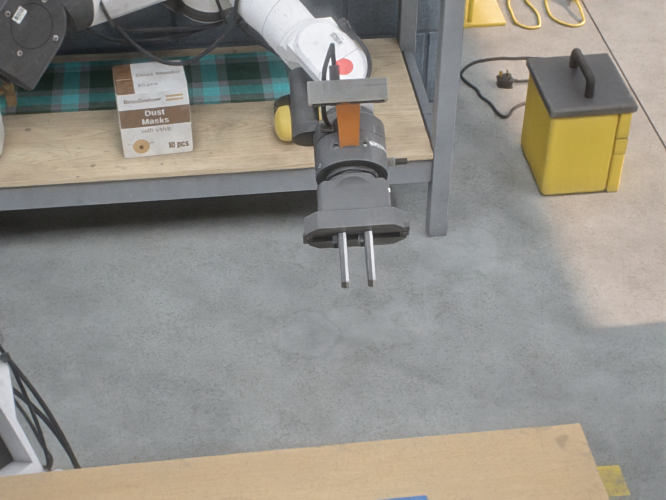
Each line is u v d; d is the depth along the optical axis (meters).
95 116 3.038
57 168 2.872
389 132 2.994
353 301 2.897
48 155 2.911
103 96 3.104
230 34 3.336
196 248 3.043
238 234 3.086
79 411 2.627
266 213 3.152
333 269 2.985
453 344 2.788
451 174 3.285
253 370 2.722
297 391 2.674
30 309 2.870
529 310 2.877
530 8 3.970
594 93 3.099
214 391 2.673
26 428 2.591
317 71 1.519
